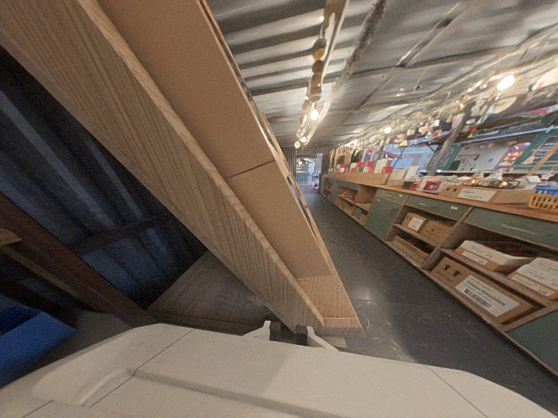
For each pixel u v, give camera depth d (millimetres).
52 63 84
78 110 97
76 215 401
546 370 617
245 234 139
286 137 3016
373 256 1485
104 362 57
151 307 368
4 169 293
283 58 894
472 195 847
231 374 56
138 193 552
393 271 1262
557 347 577
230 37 726
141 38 91
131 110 92
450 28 746
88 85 87
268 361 64
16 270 288
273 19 658
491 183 833
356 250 1605
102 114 96
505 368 642
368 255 1505
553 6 687
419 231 1277
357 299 1008
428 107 1414
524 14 716
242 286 424
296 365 63
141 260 572
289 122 2116
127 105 91
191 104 108
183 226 805
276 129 2411
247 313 342
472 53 953
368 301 989
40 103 340
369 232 2009
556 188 649
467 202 862
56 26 75
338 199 3408
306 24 701
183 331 84
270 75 1041
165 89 105
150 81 90
